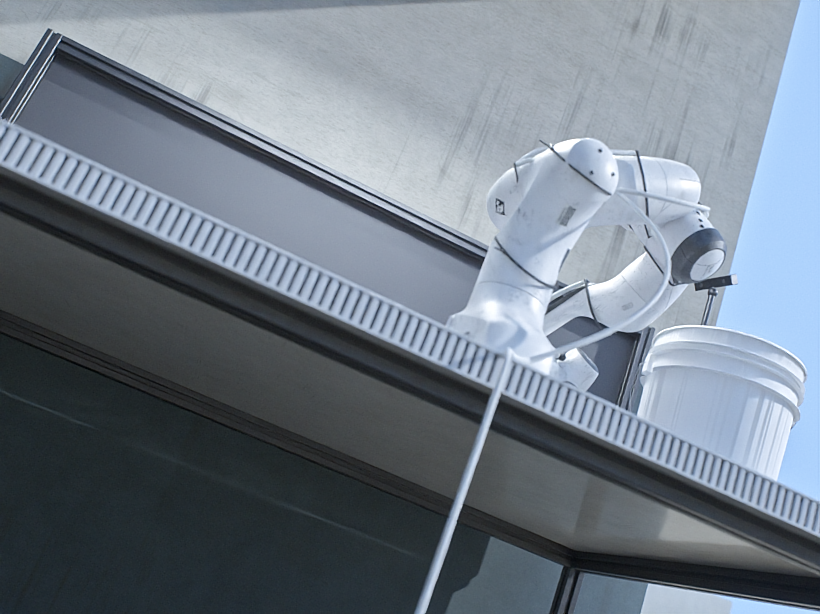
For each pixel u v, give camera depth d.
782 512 1.017
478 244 2.345
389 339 0.902
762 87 2.992
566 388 0.957
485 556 2.296
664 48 2.888
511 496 1.751
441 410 1.226
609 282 1.536
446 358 0.919
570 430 0.976
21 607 1.923
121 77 2.127
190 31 2.356
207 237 0.868
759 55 3.021
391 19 2.570
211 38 2.372
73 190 0.833
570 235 1.163
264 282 0.872
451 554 2.267
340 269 2.243
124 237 0.888
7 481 1.970
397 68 2.540
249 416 2.028
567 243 1.167
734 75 2.962
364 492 2.230
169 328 1.392
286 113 2.394
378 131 2.474
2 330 1.897
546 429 0.994
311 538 2.161
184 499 2.084
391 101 2.509
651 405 1.549
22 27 2.211
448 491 2.037
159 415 2.109
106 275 1.196
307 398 1.538
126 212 0.845
